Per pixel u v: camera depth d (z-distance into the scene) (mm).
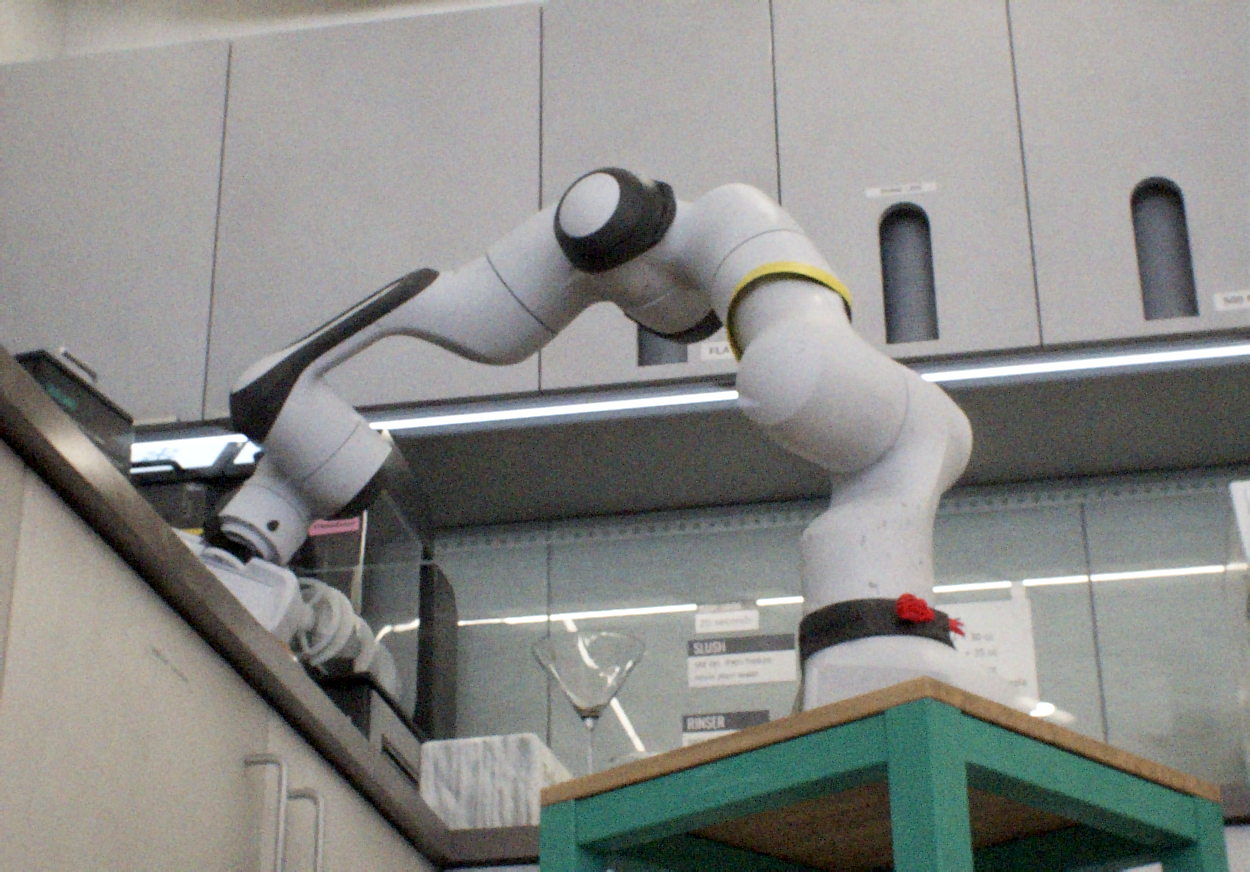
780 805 1662
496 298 2207
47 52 3802
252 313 3067
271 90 3219
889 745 1564
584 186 2110
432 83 3173
